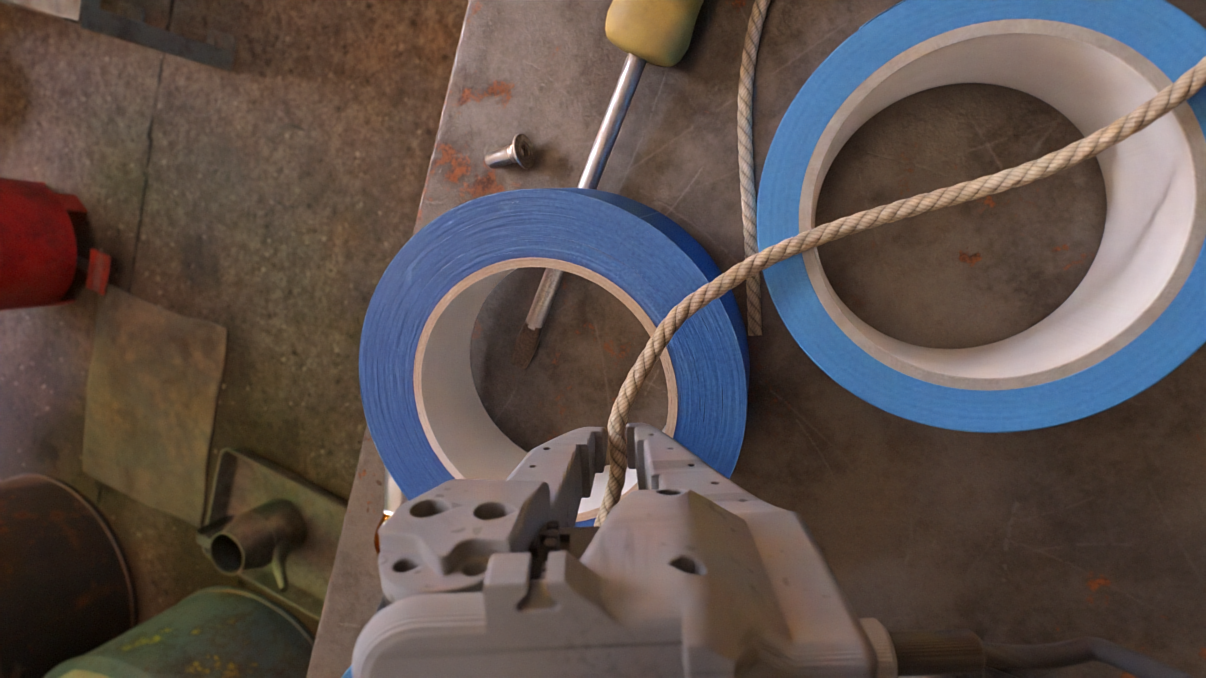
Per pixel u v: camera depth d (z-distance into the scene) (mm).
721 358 186
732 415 189
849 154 206
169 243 1480
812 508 223
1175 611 194
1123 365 150
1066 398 154
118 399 1587
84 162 1529
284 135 1349
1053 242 192
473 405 241
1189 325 145
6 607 1415
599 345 239
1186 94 136
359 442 1389
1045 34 146
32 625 1448
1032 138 190
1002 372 162
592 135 230
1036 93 186
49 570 1508
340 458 1410
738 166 216
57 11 1097
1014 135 192
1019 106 190
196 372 1499
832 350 169
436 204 252
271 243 1393
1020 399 157
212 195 1426
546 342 245
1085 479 197
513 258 194
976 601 211
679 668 82
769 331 220
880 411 213
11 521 1522
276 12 1317
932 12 152
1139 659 100
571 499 148
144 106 1452
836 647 83
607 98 227
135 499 1612
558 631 80
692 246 201
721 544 96
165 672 1270
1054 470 199
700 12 214
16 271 1403
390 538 96
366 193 1307
